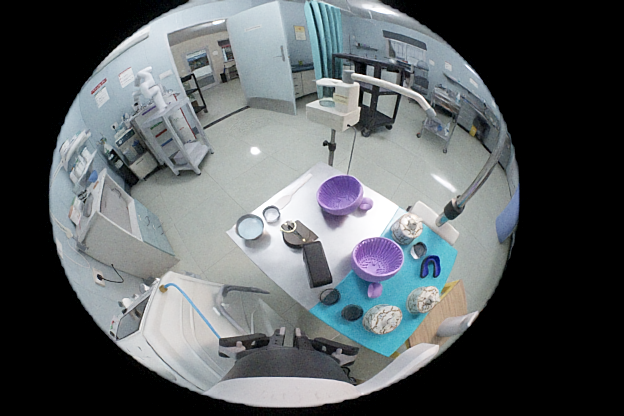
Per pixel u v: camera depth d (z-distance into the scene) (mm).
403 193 1271
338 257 311
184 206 1457
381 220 345
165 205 1500
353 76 463
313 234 332
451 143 1685
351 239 330
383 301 234
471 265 664
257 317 500
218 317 294
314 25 967
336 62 1536
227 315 297
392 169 1453
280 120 2215
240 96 3296
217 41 3492
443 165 1416
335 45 1292
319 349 110
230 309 391
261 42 1371
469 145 1658
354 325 215
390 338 171
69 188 394
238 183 1547
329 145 858
